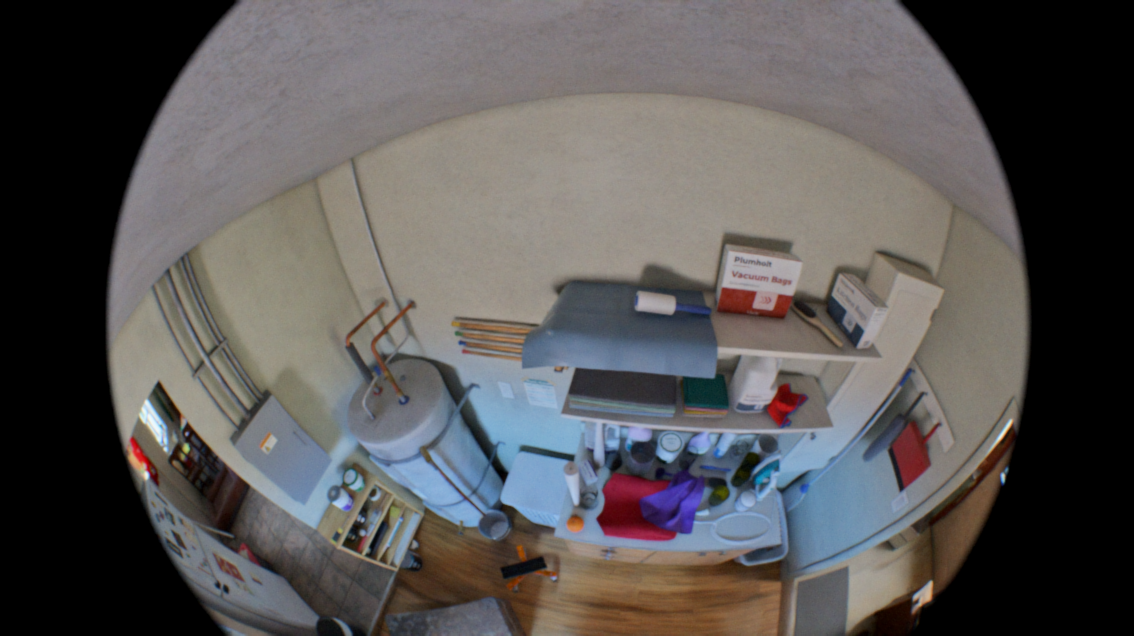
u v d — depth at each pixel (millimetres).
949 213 284
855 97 153
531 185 787
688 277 845
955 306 332
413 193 873
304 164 475
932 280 408
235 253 563
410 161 798
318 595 910
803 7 50
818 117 363
